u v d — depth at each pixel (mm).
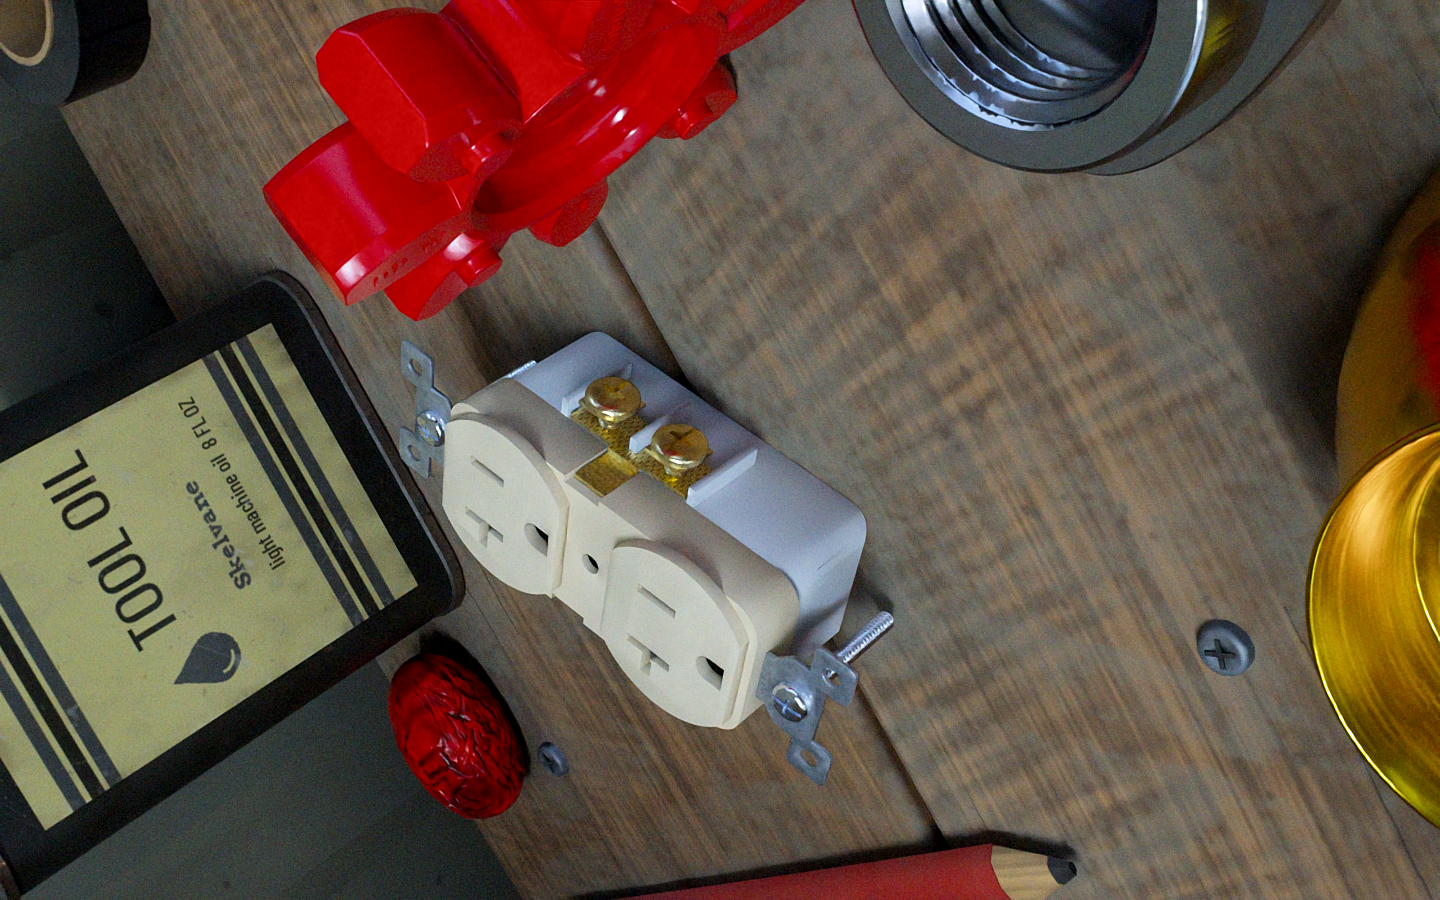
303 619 352
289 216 209
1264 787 248
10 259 436
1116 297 226
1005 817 292
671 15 206
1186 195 211
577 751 381
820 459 281
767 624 263
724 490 278
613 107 239
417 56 189
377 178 209
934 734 294
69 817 315
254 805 440
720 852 360
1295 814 246
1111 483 242
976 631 275
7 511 319
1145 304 223
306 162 209
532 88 200
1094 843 279
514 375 313
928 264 246
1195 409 226
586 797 389
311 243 208
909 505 272
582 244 297
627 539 272
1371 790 234
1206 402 224
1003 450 253
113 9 352
